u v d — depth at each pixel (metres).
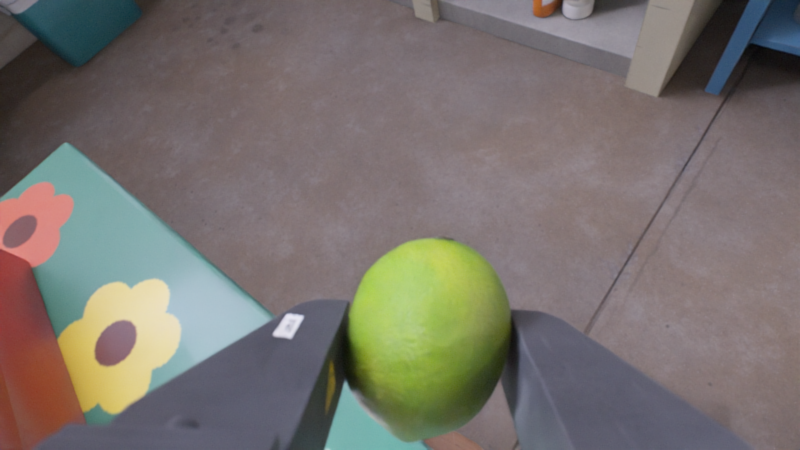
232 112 1.492
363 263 1.127
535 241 1.060
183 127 1.508
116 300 0.302
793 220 0.962
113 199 0.348
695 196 1.031
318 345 0.113
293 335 0.118
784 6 1.023
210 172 1.384
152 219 0.331
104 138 1.566
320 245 1.178
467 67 1.368
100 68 1.773
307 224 1.218
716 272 0.945
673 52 1.051
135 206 0.340
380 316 0.119
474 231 1.105
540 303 0.990
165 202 1.364
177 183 1.391
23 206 0.365
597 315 0.958
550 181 1.127
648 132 1.135
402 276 0.121
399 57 1.451
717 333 0.891
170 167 1.431
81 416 0.264
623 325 0.934
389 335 0.116
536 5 1.273
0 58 1.908
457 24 1.468
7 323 0.268
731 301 0.913
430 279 0.118
